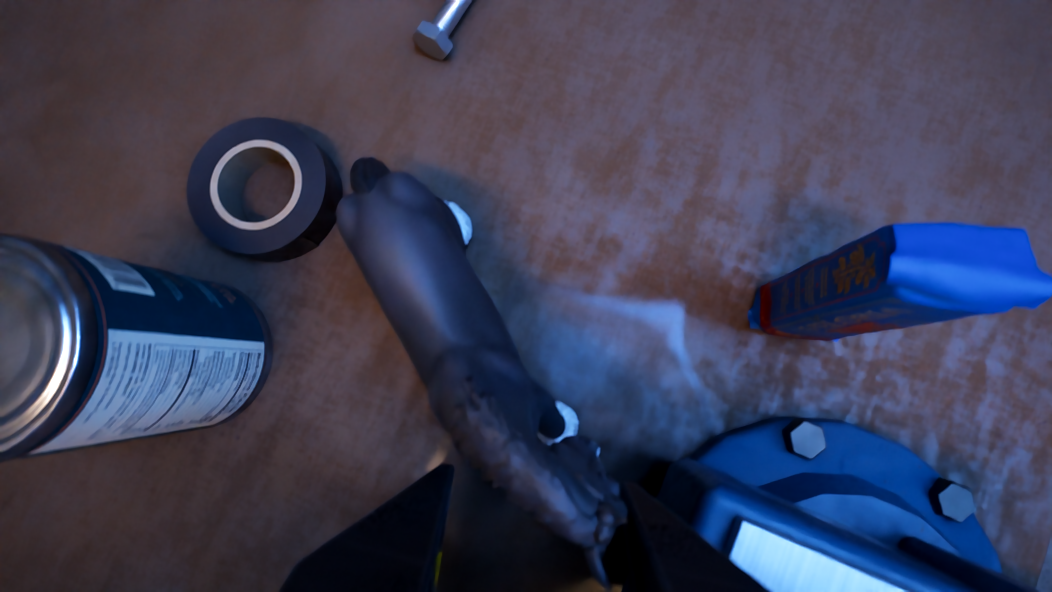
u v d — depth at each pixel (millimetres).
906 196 257
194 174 250
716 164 262
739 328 252
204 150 251
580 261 258
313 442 251
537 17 275
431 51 269
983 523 237
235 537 247
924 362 247
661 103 267
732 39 270
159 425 204
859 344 249
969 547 221
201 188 249
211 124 273
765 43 270
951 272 138
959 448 242
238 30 280
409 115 271
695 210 260
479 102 270
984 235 143
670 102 267
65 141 275
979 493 239
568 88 270
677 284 255
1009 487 239
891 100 264
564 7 276
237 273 263
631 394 249
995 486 239
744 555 152
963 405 244
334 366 255
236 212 258
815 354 249
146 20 282
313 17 279
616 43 272
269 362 255
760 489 204
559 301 256
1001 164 258
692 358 251
